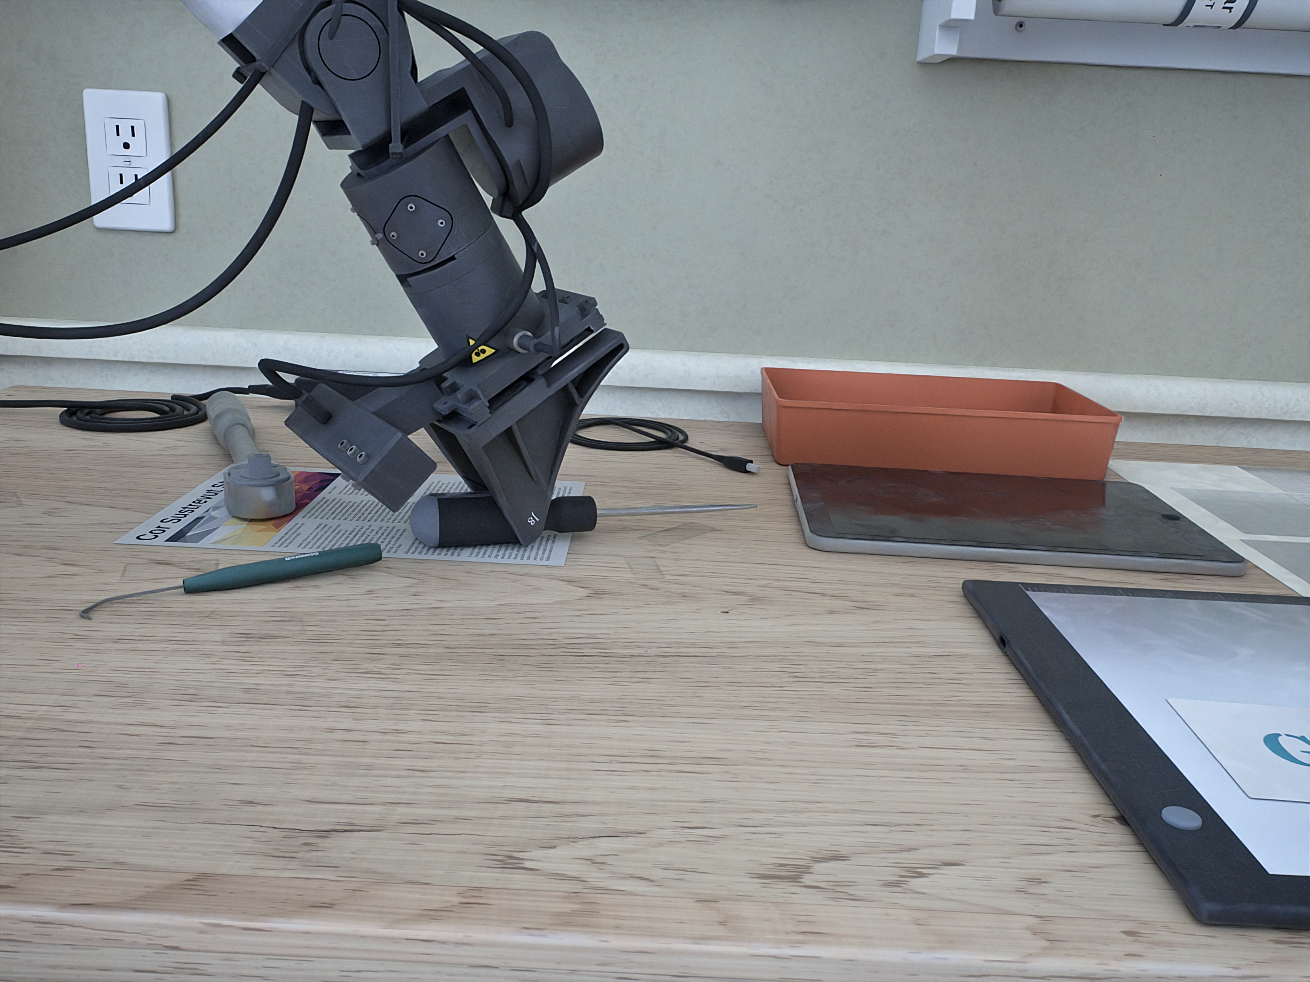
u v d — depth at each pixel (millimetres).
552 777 385
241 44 509
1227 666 484
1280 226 949
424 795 370
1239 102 923
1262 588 611
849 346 981
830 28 912
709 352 984
